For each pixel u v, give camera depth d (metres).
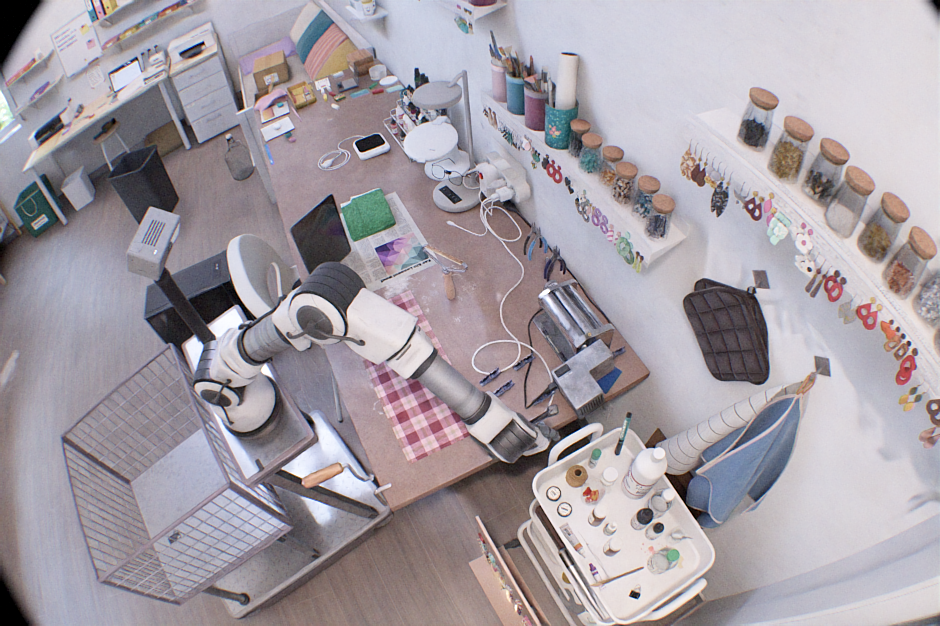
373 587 1.635
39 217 3.038
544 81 1.102
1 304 2.678
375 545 1.733
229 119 3.499
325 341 0.742
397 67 2.254
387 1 1.938
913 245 0.398
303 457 1.792
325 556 1.567
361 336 0.731
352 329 0.726
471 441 1.194
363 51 2.331
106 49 2.615
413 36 1.850
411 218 1.655
